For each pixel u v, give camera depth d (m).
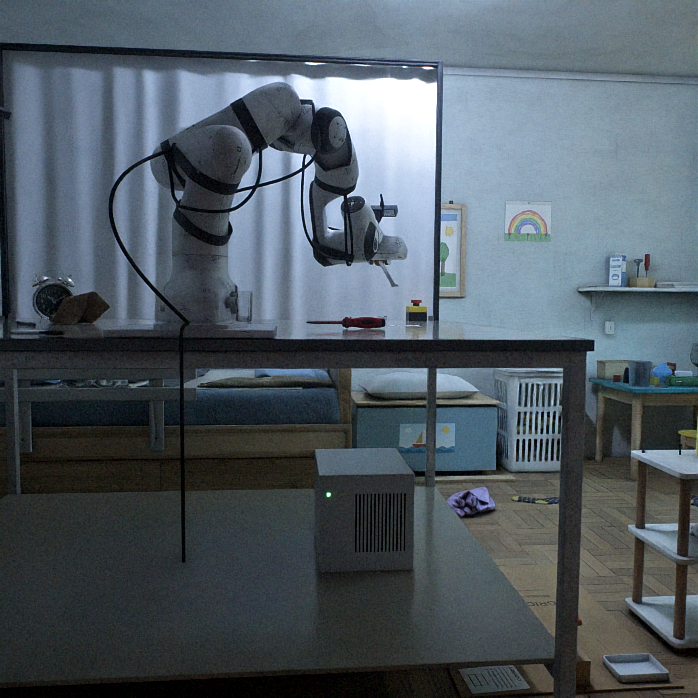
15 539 1.919
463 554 1.829
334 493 1.688
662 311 3.945
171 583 1.628
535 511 2.922
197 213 1.235
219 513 2.168
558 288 3.874
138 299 2.403
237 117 1.303
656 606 1.931
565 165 3.825
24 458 2.688
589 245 3.873
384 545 1.710
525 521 2.787
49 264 2.375
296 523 2.075
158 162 1.286
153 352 1.152
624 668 1.649
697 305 3.963
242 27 3.196
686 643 1.723
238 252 2.427
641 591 1.946
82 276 2.388
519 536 2.607
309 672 1.254
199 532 1.988
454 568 1.732
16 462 2.363
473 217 3.796
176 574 1.681
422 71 2.444
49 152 2.347
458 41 3.348
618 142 3.845
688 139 3.883
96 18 3.106
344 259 1.738
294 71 2.396
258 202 2.424
